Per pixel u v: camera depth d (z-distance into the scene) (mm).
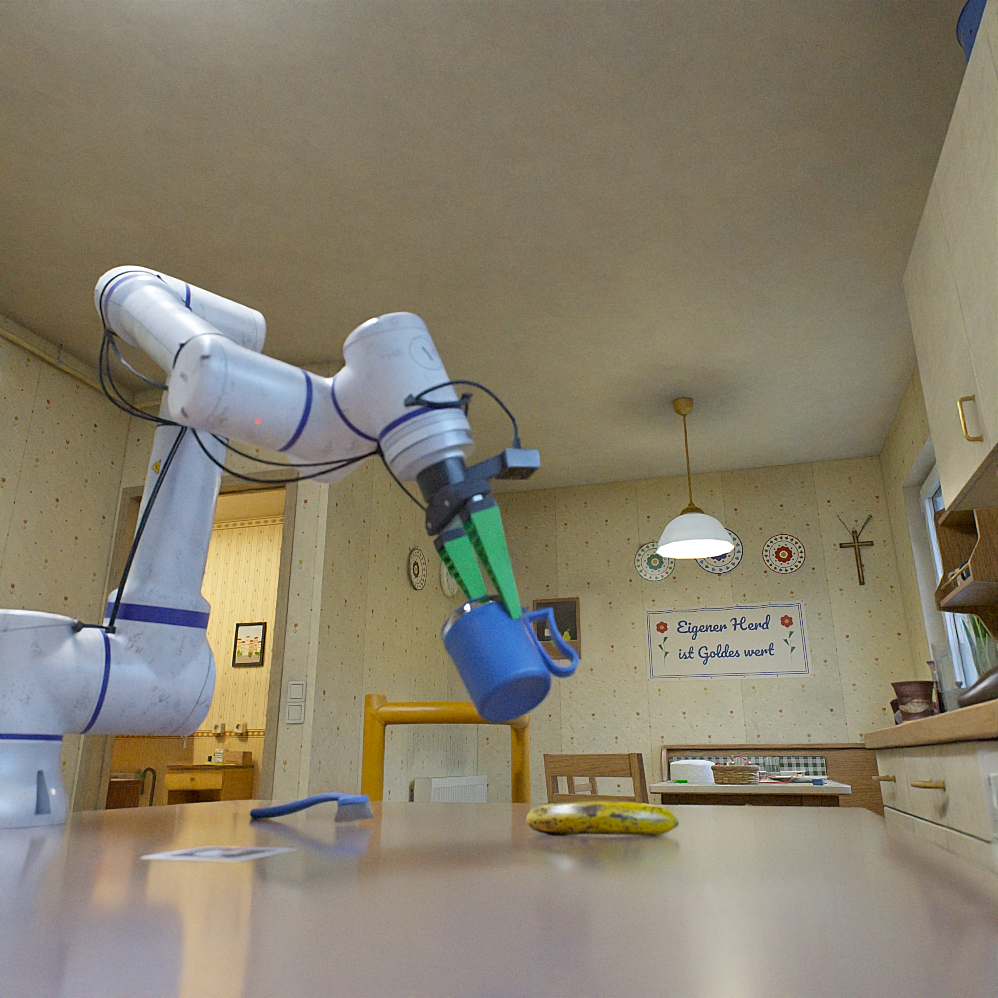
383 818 1191
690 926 406
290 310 3187
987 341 1627
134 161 2395
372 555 3742
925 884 541
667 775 4447
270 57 2043
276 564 5706
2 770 1054
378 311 3196
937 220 1893
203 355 826
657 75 2100
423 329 897
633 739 4636
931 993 288
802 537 4701
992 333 1593
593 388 3861
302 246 2792
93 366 3633
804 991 291
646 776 4555
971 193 1635
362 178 2468
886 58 2051
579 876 584
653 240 2766
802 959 338
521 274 2956
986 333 1628
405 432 846
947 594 2778
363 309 3182
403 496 4162
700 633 4701
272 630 5554
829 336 3395
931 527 4000
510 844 811
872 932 391
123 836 912
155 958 343
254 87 2134
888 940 373
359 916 435
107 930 400
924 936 381
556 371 3692
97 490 3602
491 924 412
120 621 1229
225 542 5893
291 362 3602
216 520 5948
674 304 3153
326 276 2965
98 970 323
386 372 858
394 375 856
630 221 2668
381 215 2635
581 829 893
